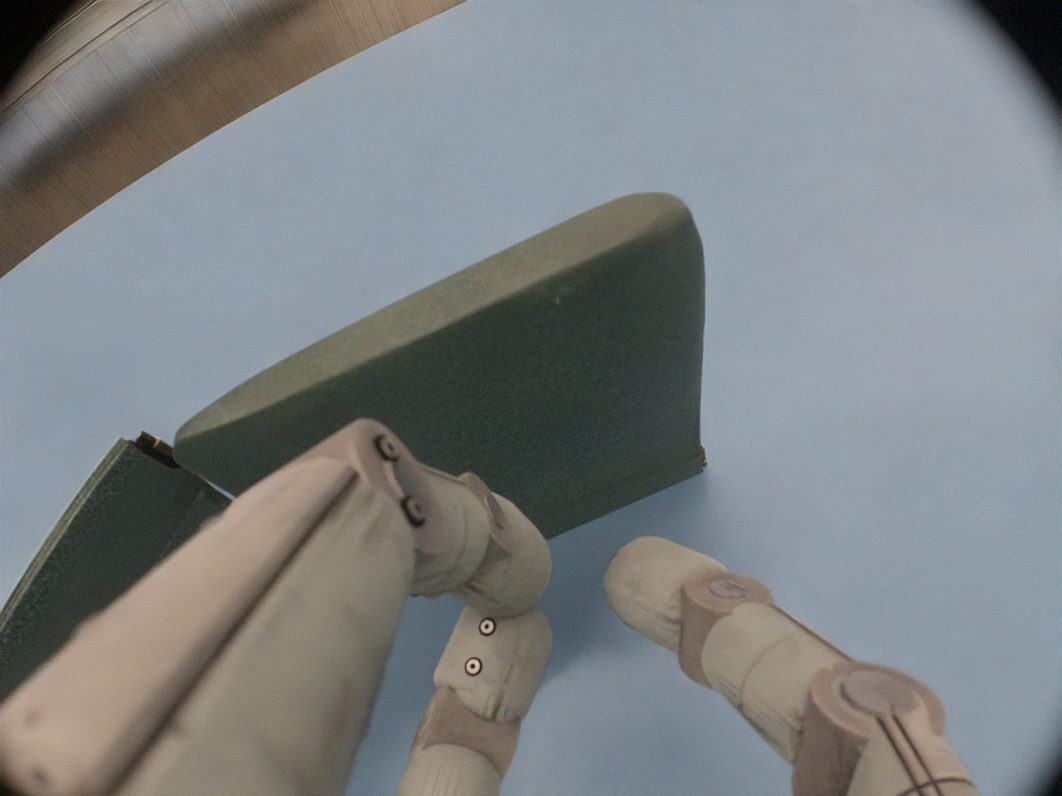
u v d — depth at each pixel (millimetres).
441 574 72
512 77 402
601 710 176
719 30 374
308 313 314
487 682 101
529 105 374
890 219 249
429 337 103
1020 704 144
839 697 67
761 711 77
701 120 320
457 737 96
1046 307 206
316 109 461
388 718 190
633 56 379
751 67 340
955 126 272
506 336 108
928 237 238
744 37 362
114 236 444
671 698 173
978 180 249
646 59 373
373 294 308
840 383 213
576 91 370
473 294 104
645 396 142
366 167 383
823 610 175
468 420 124
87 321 382
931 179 256
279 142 445
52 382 355
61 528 105
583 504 194
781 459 204
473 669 102
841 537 185
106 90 593
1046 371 193
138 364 335
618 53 386
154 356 334
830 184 269
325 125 438
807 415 210
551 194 316
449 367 110
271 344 309
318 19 661
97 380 339
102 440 307
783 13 370
